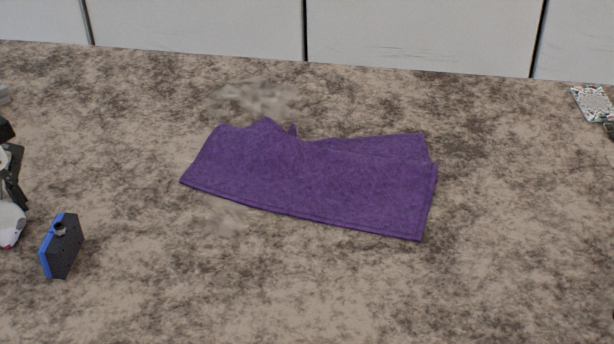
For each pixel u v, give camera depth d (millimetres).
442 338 1044
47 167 1277
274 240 1164
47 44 1507
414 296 1092
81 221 1196
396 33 2581
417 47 2605
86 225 1190
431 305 1081
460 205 1207
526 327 1054
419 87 1402
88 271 1130
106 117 1359
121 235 1175
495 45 2557
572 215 1189
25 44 1508
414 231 1167
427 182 1224
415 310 1076
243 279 1116
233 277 1119
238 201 1214
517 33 2518
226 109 1369
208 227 1184
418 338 1045
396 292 1097
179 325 1064
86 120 1355
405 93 1391
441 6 2494
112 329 1062
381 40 2605
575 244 1151
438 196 1220
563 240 1156
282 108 1369
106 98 1394
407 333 1050
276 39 2660
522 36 2523
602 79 2586
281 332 1054
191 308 1083
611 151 1283
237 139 1277
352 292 1098
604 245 1149
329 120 1345
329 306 1082
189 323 1066
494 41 2549
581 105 1356
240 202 1213
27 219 1200
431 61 2632
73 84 1423
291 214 1192
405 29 2566
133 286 1110
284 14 2593
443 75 1425
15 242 1169
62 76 1439
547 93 1386
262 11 2597
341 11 2556
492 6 2470
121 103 1384
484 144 1299
